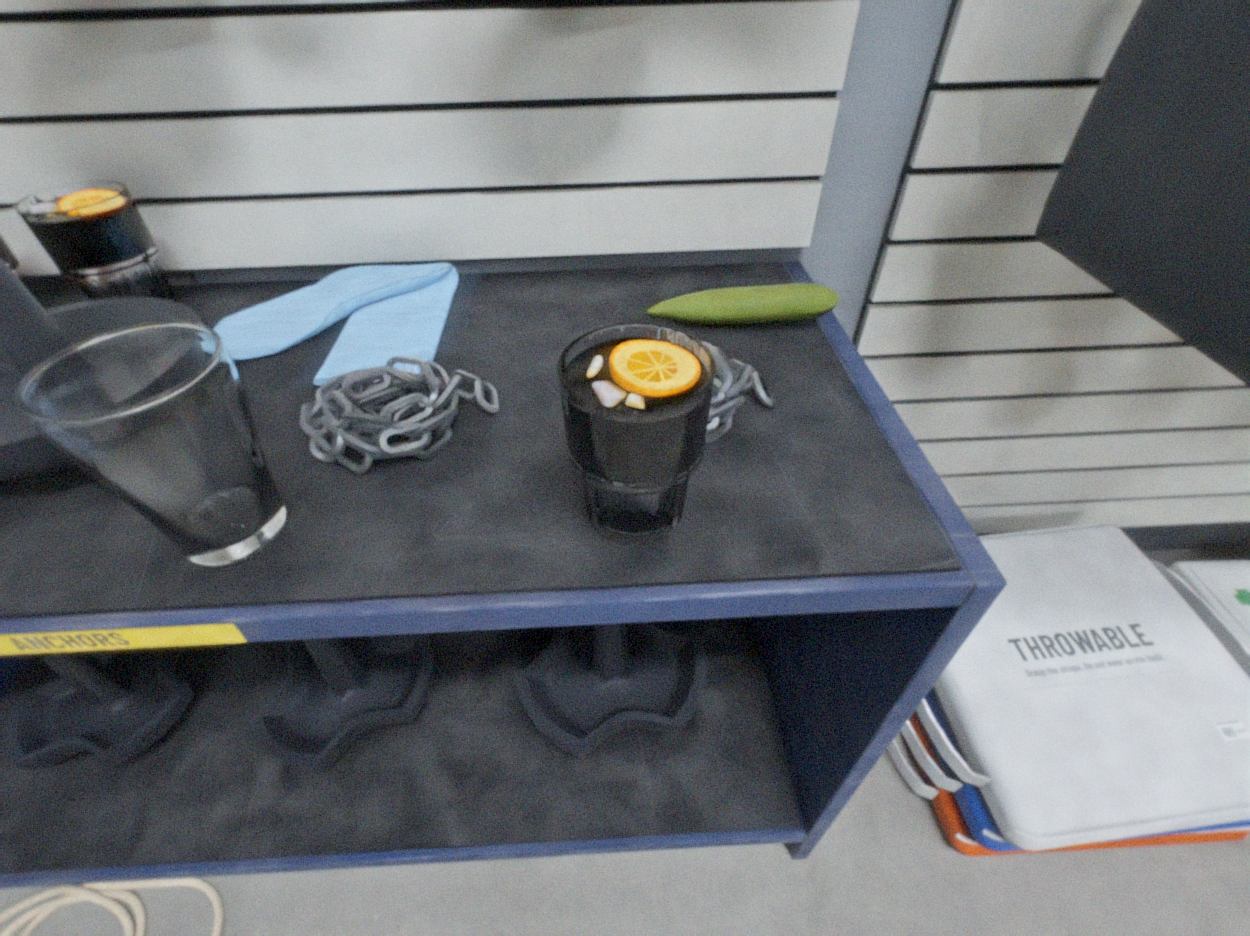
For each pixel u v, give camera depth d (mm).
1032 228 651
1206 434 878
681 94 549
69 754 734
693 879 744
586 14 505
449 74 530
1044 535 885
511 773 743
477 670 846
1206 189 361
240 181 582
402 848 685
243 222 608
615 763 750
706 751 758
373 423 411
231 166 572
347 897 737
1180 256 380
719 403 441
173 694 759
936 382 789
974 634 774
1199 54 361
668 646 805
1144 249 405
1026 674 738
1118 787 660
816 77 544
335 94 536
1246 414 854
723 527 383
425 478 422
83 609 346
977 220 642
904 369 772
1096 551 861
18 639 345
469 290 635
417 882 747
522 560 366
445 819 707
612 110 555
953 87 565
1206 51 357
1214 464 927
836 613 571
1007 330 739
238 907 732
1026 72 549
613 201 611
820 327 565
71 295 643
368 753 764
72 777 749
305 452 445
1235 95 342
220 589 355
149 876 679
